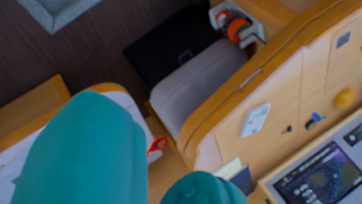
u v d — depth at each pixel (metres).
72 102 0.051
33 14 0.505
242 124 1.345
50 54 1.623
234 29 1.492
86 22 1.619
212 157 1.381
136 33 1.806
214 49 1.564
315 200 1.606
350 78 1.607
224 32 1.549
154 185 1.965
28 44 1.537
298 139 1.730
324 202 1.599
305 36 1.237
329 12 1.258
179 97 1.515
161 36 1.778
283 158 1.781
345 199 1.610
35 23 1.496
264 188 1.653
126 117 0.051
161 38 1.770
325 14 1.257
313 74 1.397
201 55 1.566
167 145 2.104
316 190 1.623
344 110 1.814
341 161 1.669
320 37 1.216
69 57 1.686
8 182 1.436
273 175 1.674
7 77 1.581
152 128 2.204
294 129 1.630
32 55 1.579
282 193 1.629
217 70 1.544
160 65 1.668
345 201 1.606
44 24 0.523
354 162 1.675
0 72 1.549
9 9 1.405
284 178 1.648
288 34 1.273
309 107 1.568
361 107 1.885
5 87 1.606
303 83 1.399
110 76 1.891
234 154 1.465
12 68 1.567
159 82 1.611
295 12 1.323
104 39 1.727
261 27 1.477
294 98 1.438
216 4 1.773
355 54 1.483
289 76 1.308
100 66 1.815
